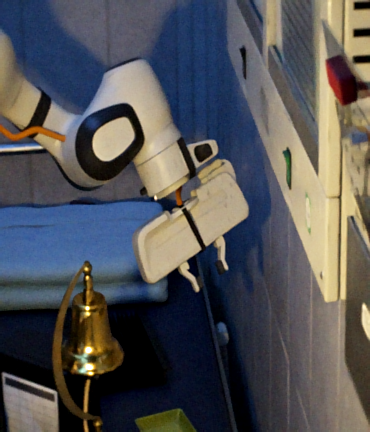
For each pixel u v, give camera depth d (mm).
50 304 2610
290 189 1560
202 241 2118
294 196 1538
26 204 3156
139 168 2101
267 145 1745
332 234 1348
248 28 1896
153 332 2473
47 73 3070
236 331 2955
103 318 1934
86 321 1924
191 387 2346
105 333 1940
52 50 3056
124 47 3071
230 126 2899
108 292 2613
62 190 3155
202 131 3125
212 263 3205
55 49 3056
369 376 1211
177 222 2112
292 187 1550
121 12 3047
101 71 3081
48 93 3084
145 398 2316
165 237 2106
